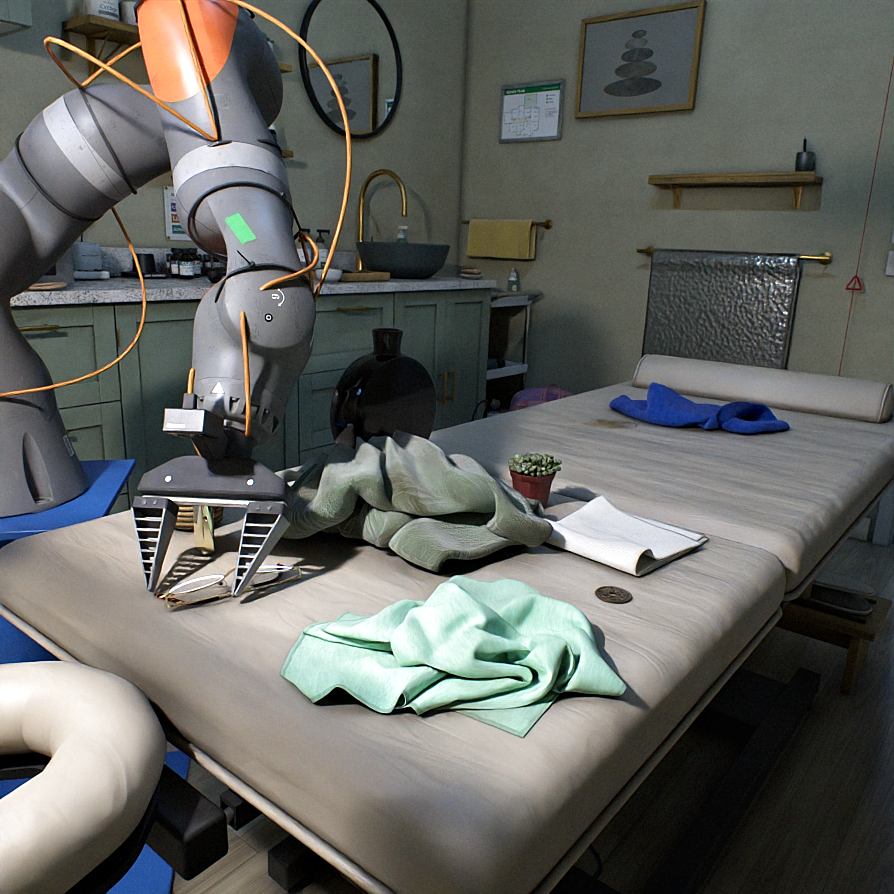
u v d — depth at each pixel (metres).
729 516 1.045
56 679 0.628
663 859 1.333
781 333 2.842
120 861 0.541
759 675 1.803
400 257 2.901
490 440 1.398
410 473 0.879
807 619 1.870
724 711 1.656
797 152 2.717
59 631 0.772
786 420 1.662
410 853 0.487
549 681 0.598
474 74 3.571
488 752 0.542
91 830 0.502
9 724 0.611
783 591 0.920
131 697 0.616
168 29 0.865
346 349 2.615
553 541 0.908
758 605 0.844
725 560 0.896
